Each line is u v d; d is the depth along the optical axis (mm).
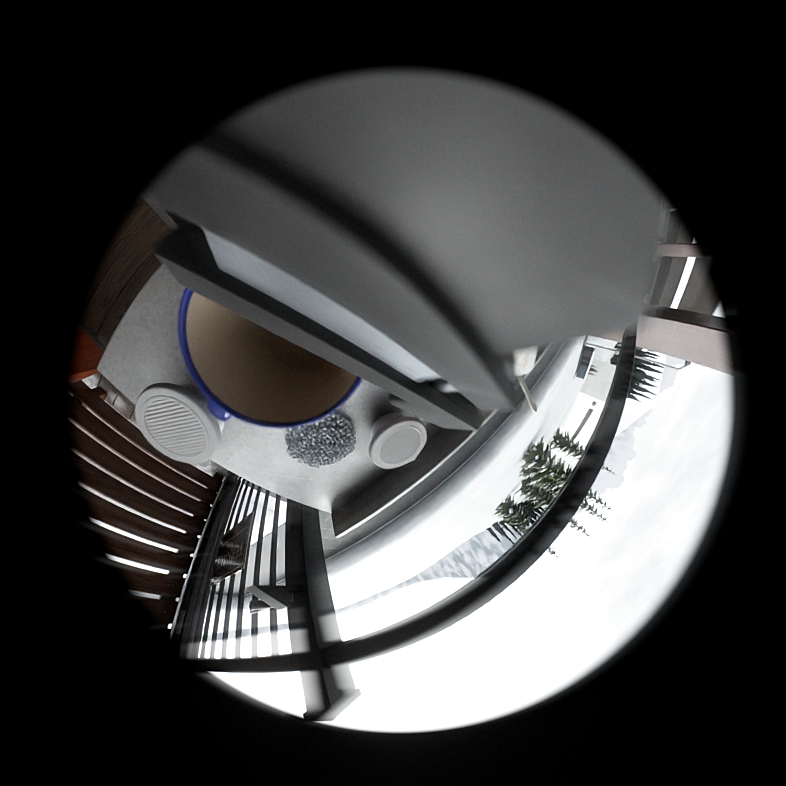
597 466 127
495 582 108
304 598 148
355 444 207
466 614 93
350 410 183
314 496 213
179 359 74
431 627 93
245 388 62
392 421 165
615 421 139
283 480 176
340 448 198
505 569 114
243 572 228
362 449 217
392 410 212
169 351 66
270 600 116
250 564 1307
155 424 52
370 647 85
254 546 1208
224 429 117
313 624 113
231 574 222
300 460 177
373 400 192
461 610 99
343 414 180
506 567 115
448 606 107
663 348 162
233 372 58
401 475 251
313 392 93
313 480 199
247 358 75
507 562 119
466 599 106
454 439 253
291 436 150
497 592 99
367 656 76
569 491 133
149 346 53
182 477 491
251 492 521
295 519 291
